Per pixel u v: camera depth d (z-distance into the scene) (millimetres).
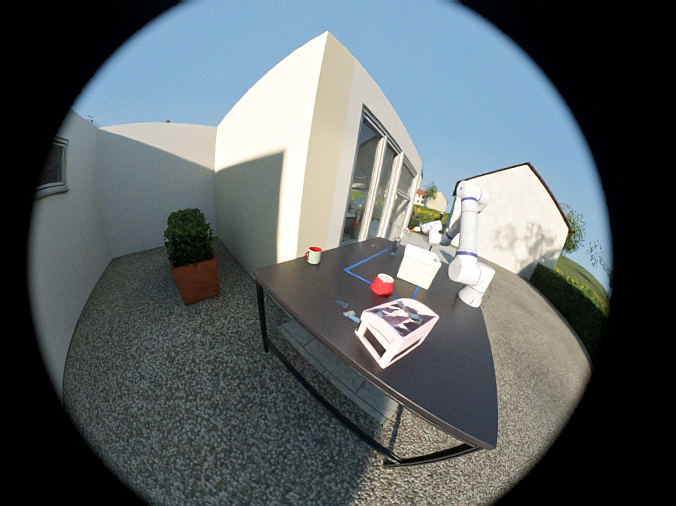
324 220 1368
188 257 1314
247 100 1353
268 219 1476
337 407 870
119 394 413
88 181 796
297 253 1286
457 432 217
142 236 2150
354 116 1069
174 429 461
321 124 904
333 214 1427
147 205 2040
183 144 2080
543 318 1796
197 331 1200
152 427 391
